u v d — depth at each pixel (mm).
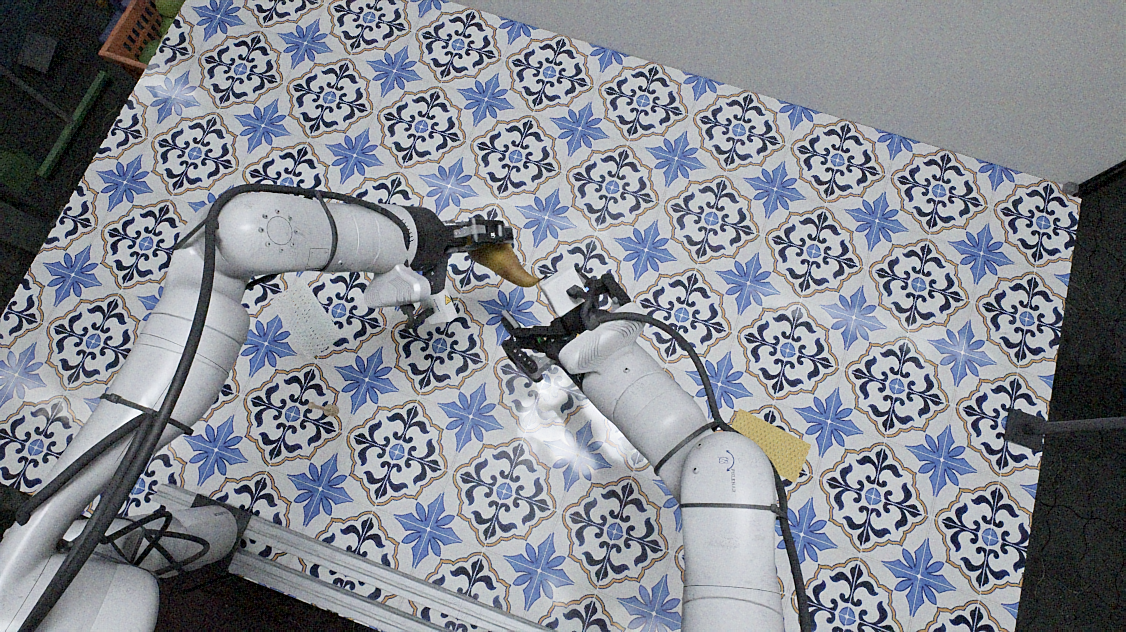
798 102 1241
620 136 1234
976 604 1024
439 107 1250
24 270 2088
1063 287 1156
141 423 426
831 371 1118
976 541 1048
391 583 1010
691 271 1165
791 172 1214
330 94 1258
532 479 1073
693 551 438
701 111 1247
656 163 1219
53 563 403
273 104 1252
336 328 1136
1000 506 1061
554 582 1033
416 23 1298
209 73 1270
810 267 1166
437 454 1084
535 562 1041
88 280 1162
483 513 1060
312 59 1278
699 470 459
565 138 1233
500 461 1081
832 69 1126
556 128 1238
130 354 459
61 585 353
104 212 1196
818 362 1122
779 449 1078
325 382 1115
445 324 1141
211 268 432
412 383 1114
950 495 1066
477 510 1061
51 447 1088
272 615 1827
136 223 1190
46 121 2225
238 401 1107
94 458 409
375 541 1049
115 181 1212
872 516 1058
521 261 1170
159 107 1251
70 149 2195
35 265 1170
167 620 1824
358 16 1303
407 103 1252
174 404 368
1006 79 1017
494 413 1101
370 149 1228
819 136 1233
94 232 1186
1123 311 2047
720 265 1168
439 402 1106
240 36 1291
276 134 1236
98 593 403
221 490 1070
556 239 1181
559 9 1220
